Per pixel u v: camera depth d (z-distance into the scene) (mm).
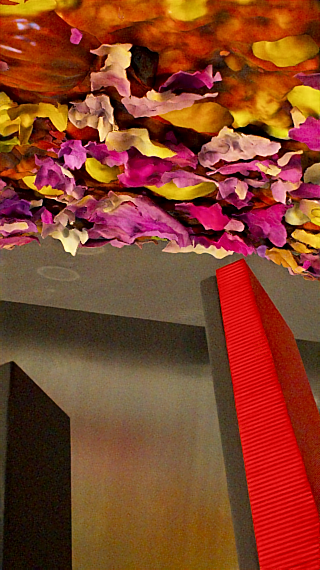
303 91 101
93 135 115
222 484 221
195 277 178
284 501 76
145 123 112
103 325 228
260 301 93
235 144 113
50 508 97
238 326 90
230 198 127
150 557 214
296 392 89
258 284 96
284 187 120
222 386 87
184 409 224
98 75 100
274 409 82
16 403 99
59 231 142
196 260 170
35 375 223
